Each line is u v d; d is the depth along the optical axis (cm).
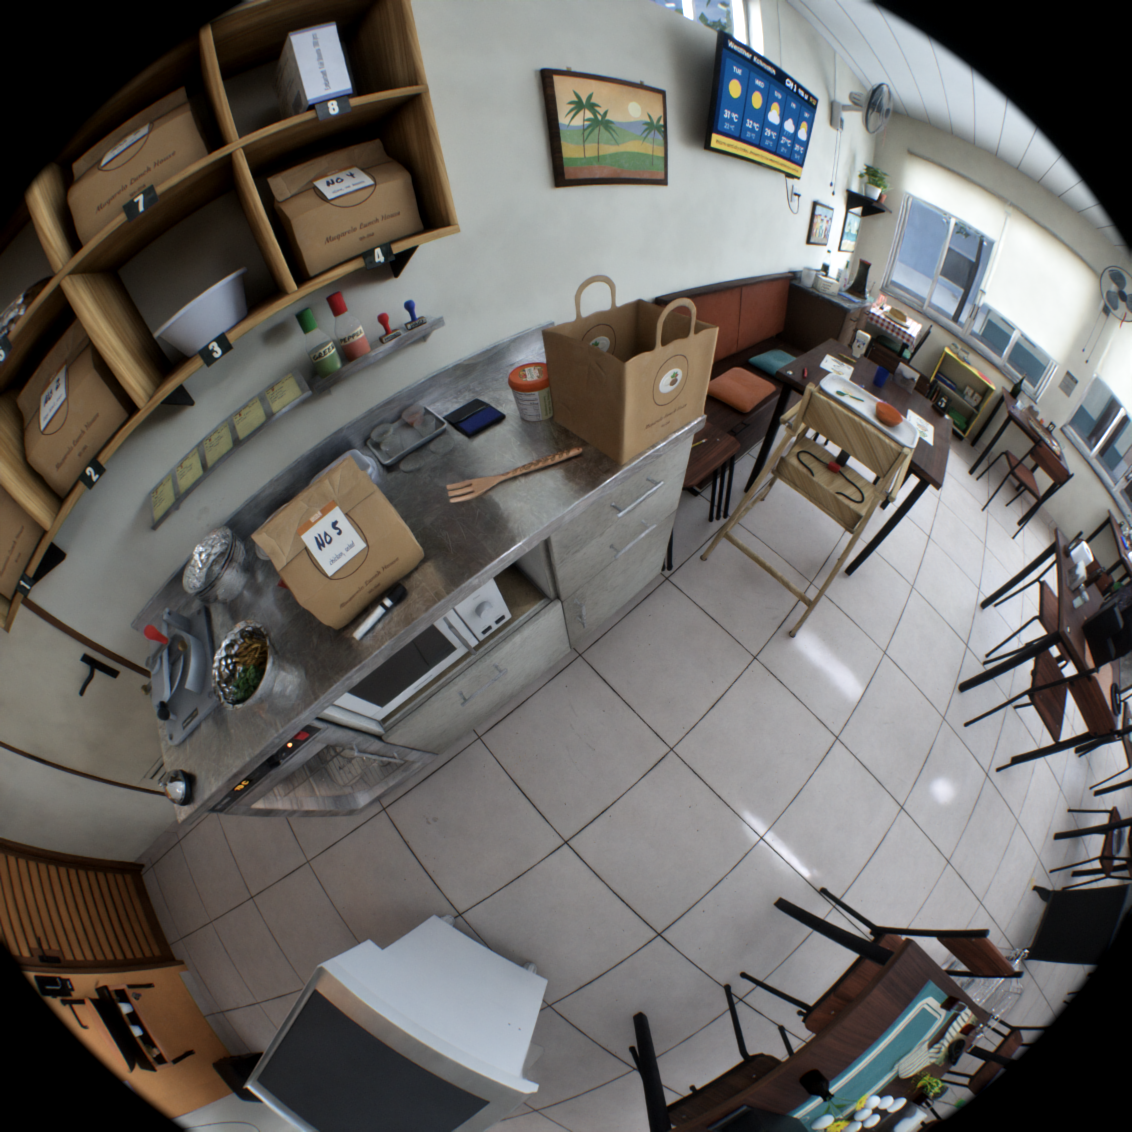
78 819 47.6
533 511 71.4
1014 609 123.5
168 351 37.9
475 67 25.1
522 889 106.0
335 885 105.4
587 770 127.0
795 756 118.5
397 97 18.3
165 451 50.0
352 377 75.5
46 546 20.9
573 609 114.0
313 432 77.8
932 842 82.9
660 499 103.3
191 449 55.0
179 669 52.9
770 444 150.4
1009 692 102.4
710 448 126.5
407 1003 44.9
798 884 92.5
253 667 58.8
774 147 65.5
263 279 43.8
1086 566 56.1
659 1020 70.8
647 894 101.2
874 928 50.4
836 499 99.9
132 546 53.0
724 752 124.1
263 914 93.0
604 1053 63.6
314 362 61.3
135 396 26.2
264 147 15.7
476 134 42.7
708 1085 31.5
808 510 174.5
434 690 94.4
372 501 56.0
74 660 44.8
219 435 56.4
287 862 108.9
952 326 155.2
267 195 30.0
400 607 63.7
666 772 123.4
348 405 79.9
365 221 36.2
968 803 84.8
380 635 61.3
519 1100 25.0
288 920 93.5
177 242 23.6
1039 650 64.2
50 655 36.2
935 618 134.1
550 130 47.9
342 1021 34.9
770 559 162.2
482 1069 31.0
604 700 139.6
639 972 84.4
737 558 164.3
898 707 118.3
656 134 57.2
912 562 151.7
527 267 81.9
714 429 131.9
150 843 93.6
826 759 115.3
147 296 26.4
